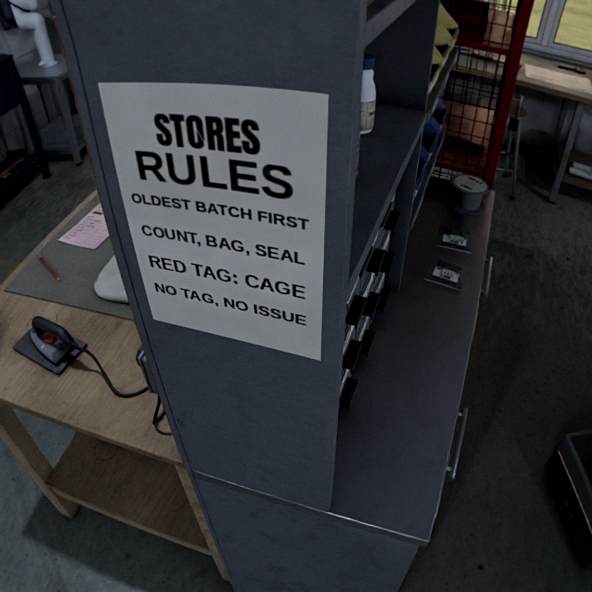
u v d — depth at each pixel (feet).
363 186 2.227
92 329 3.928
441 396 3.405
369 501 2.965
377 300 3.247
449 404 3.369
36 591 5.381
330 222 1.472
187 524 5.051
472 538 5.952
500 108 4.250
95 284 4.193
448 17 3.677
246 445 2.615
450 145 4.772
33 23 8.827
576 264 9.030
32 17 8.772
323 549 3.358
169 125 1.346
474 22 4.074
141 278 1.899
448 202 4.737
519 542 5.917
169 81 1.232
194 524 5.054
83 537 5.817
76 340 3.820
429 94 3.091
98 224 4.745
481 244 4.383
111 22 1.120
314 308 1.757
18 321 3.990
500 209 9.949
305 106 1.204
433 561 5.788
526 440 6.752
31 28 8.922
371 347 3.636
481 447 6.679
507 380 7.336
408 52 2.531
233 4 1.024
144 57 1.185
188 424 2.640
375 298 3.257
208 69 1.180
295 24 1.033
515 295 8.407
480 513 6.139
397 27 2.430
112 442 3.387
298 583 4.089
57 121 10.892
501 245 9.211
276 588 4.393
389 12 1.281
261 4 1.010
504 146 11.677
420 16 2.344
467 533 5.989
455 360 3.588
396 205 3.382
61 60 9.755
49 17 10.735
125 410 3.487
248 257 1.668
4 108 8.697
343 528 3.015
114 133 1.409
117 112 1.345
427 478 3.056
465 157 5.027
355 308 2.721
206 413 2.500
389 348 3.635
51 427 6.700
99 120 1.382
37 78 9.178
